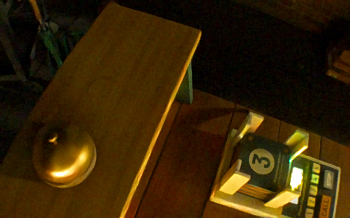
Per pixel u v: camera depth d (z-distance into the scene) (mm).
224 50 2014
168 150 566
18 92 1640
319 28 2220
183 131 591
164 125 593
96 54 443
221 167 531
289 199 441
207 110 624
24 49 1570
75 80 414
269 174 479
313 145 613
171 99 420
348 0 1860
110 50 450
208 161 565
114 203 334
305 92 1927
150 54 456
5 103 1587
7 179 325
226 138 596
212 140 589
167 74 440
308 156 565
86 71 425
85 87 410
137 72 435
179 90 593
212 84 1850
